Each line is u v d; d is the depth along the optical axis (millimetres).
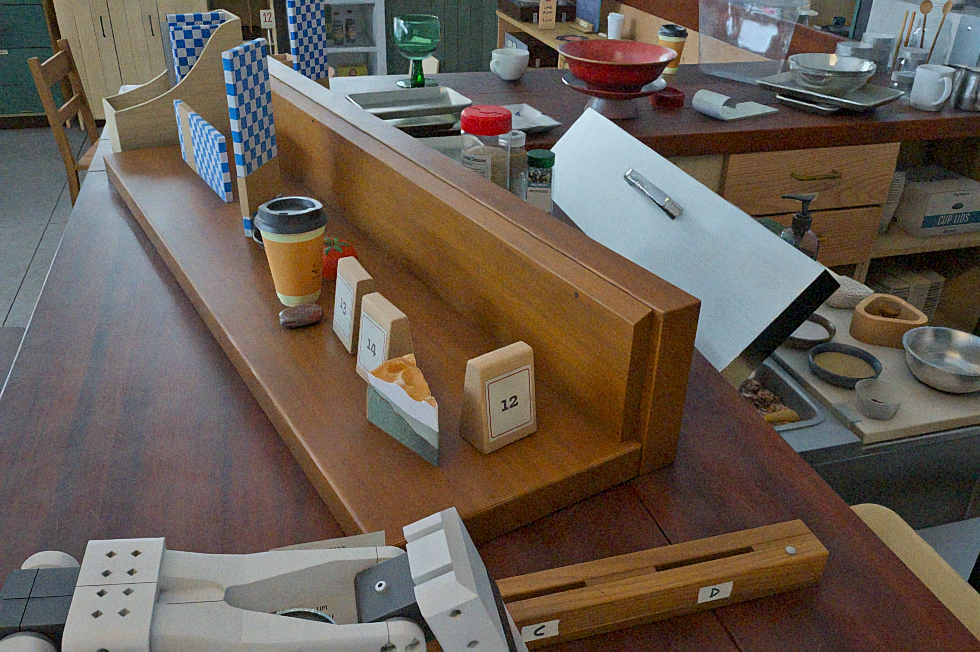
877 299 1334
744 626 628
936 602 654
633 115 1860
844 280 1405
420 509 672
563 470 720
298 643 316
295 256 922
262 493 744
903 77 2049
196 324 1004
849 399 1153
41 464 770
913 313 1292
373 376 743
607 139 1469
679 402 758
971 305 2366
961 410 1136
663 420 757
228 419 839
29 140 5018
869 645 616
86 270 1123
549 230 836
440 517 356
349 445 743
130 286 1086
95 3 4897
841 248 2039
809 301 988
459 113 1814
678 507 742
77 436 808
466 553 343
